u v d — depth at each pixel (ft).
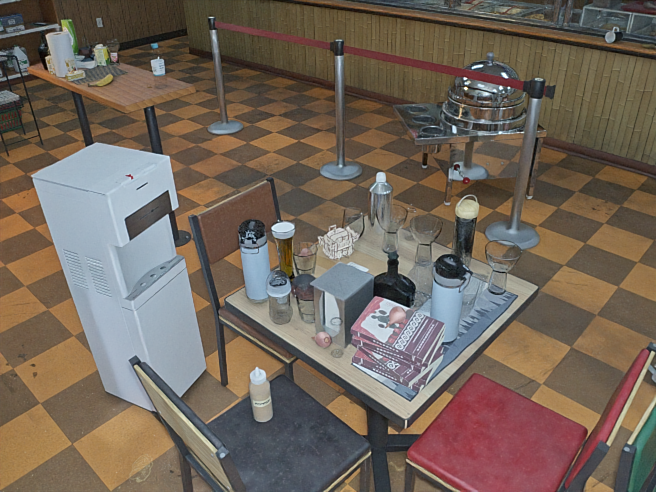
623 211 11.763
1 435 7.239
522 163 10.130
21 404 7.691
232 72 21.473
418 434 6.983
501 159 11.748
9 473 6.745
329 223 11.653
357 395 4.607
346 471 5.087
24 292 9.903
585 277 9.839
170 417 4.461
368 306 4.760
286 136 15.762
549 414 5.437
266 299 5.537
